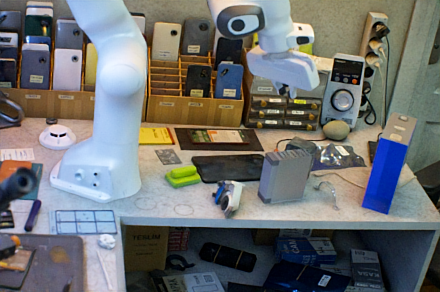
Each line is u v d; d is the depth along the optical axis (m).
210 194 1.886
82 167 1.795
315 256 2.233
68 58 2.078
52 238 1.617
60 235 1.631
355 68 2.237
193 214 1.800
